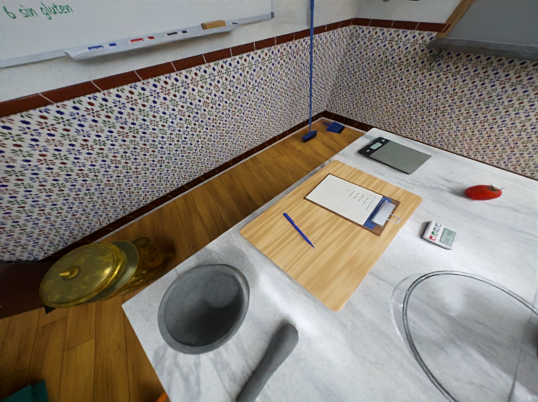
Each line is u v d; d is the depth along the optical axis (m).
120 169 0.970
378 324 0.296
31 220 0.867
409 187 0.478
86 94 0.648
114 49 0.573
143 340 0.294
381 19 1.183
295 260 0.341
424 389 0.249
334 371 0.263
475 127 1.326
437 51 1.138
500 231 0.391
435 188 0.472
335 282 0.315
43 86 0.575
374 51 1.349
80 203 0.968
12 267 0.895
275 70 1.155
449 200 0.447
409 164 0.512
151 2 0.583
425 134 1.598
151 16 0.607
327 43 1.281
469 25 0.998
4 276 0.839
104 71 0.641
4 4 0.431
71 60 0.572
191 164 1.314
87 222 1.096
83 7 0.506
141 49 0.661
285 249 0.356
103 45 0.566
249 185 1.563
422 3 1.027
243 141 1.523
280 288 0.335
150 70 0.718
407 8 1.078
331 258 0.341
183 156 1.201
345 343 0.283
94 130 0.754
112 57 0.627
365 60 1.435
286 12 0.914
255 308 0.317
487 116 1.234
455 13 0.977
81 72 0.606
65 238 1.080
